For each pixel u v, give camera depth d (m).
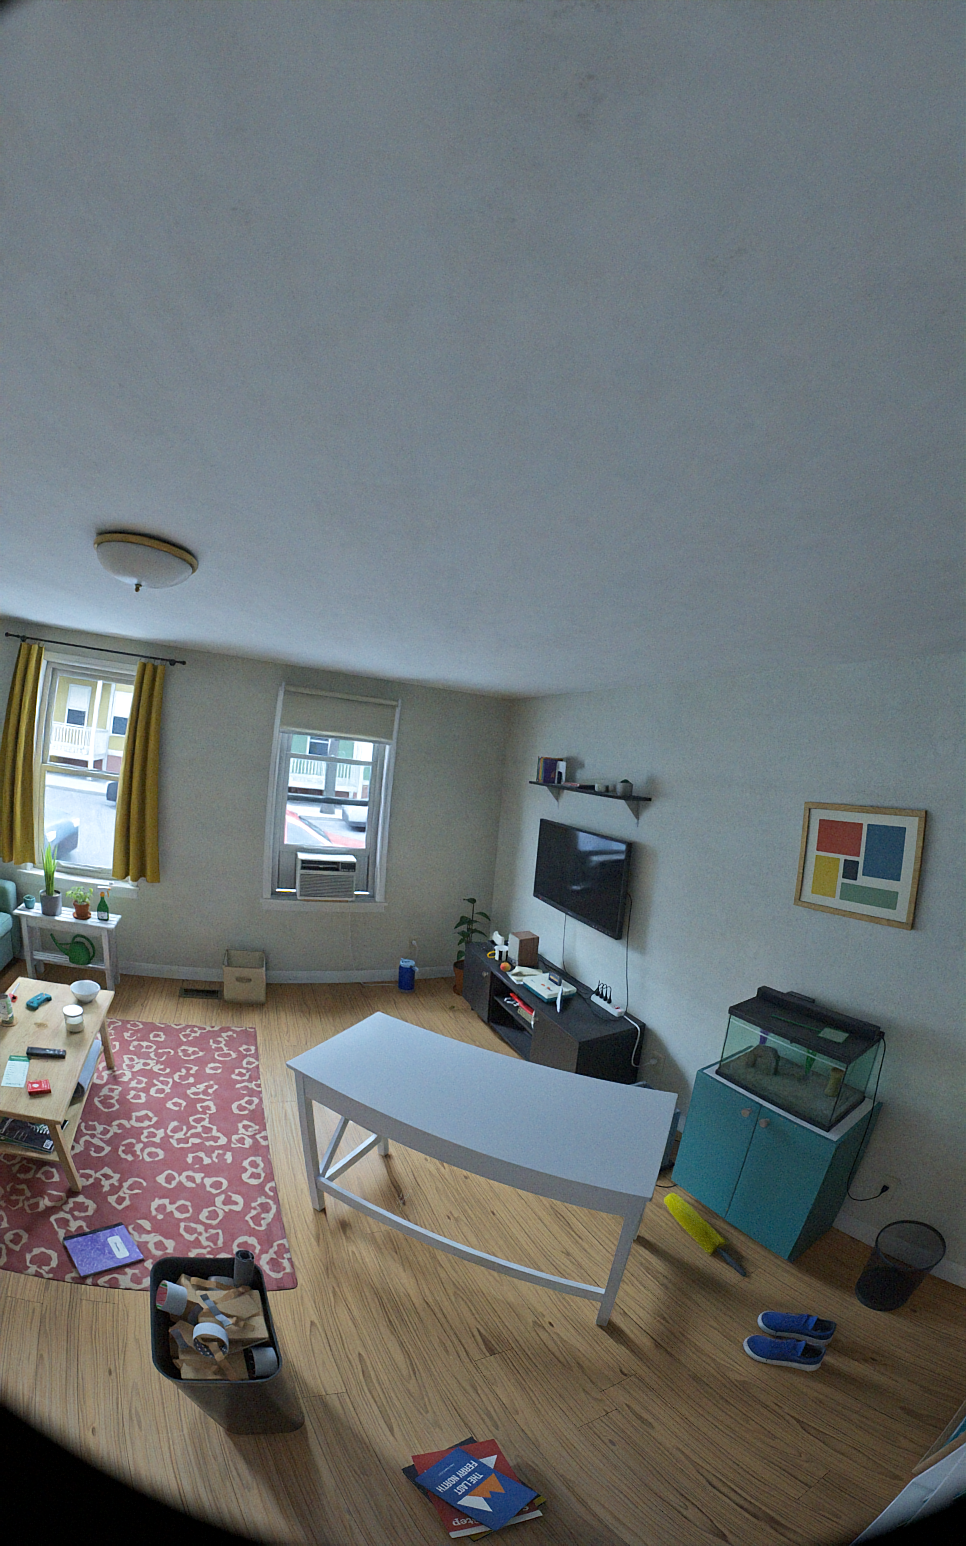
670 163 0.251
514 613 1.631
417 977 3.609
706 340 0.452
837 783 1.773
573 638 1.900
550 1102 1.320
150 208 0.236
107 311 0.345
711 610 1.395
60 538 1.005
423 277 0.389
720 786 2.270
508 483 0.818
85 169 0.162
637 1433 0.401
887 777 1.601
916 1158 1.078
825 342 0.415
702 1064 2.006
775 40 0.126
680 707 2.566
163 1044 1.914
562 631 1.810
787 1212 1.100
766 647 1.724
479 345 0.493
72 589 1.522
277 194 0.265
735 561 1.040
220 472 0.766
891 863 1.515
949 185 0.192
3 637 2.163
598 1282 1.037
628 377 0.532
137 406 0.538
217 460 0.724
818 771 1.853
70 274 0.271
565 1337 0.786
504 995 2.933
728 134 0.214
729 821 2.192
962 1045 1.123
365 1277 0.935
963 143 0.150
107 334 0.381
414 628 1.949
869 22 0.088
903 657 1.597
